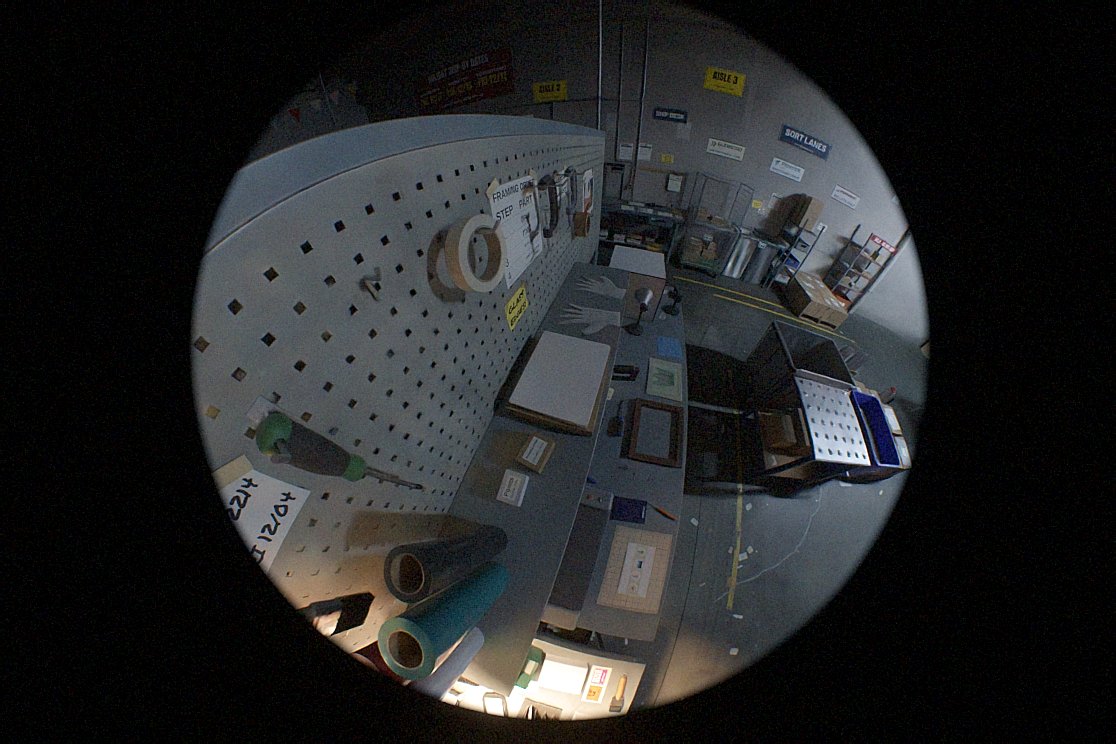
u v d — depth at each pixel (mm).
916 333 1996
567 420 494
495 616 268
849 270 2456
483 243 363
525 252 525
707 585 992
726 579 987
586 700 281
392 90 2443
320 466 113
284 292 108
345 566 159
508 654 216
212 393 58
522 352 671
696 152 2516
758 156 2130
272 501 94
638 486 836
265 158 57
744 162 2302
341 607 99
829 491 1171
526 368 590
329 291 148
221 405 65
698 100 1908
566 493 436
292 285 114
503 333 525
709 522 1297
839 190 1737
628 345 1337
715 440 1724
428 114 2905
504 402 586
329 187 116
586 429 492
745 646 592
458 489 444
